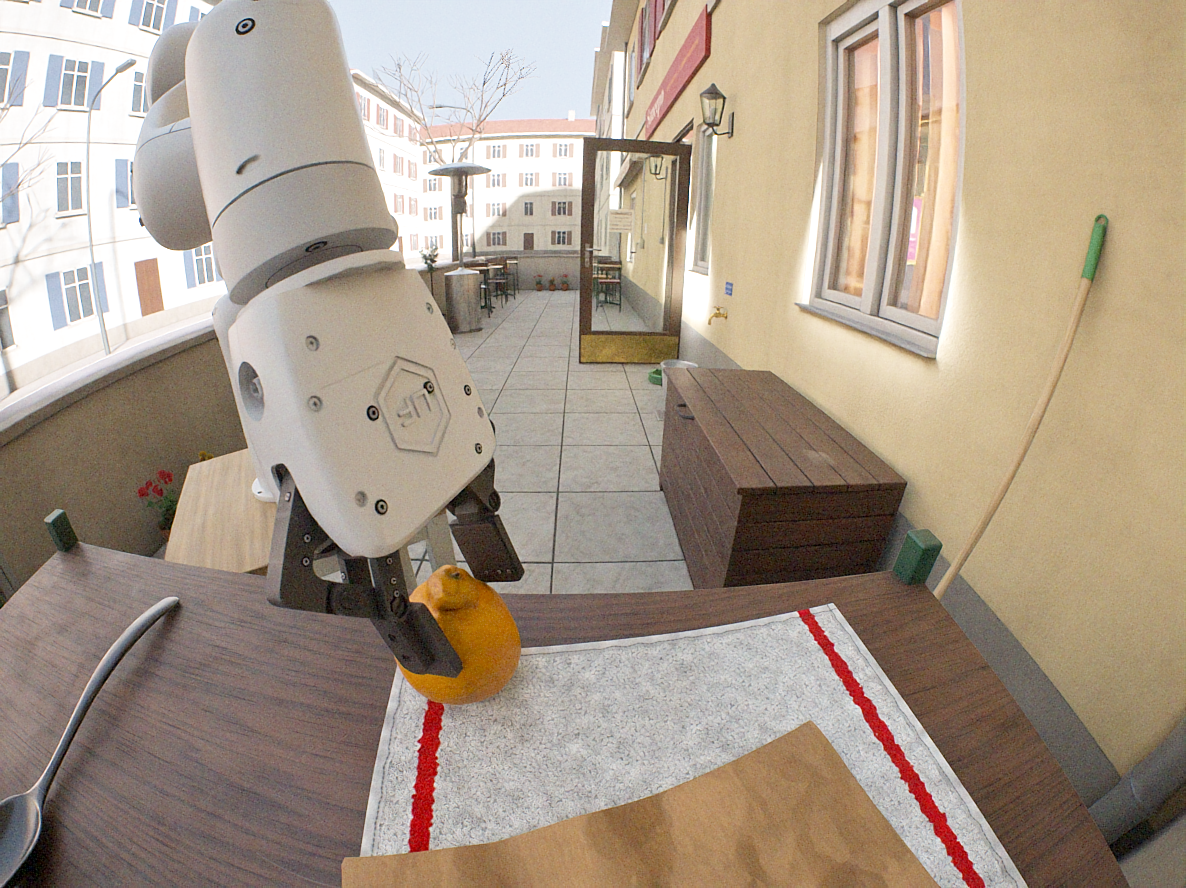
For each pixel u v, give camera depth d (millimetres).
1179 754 202
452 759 188
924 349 1040
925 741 187
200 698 183
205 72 87
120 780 113
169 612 235
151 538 1354
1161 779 215
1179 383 343
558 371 3900
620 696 232
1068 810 119
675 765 193
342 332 136
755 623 283
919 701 216
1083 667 496
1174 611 326
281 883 110
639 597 311
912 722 200
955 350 919
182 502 537
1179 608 317
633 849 147
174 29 157
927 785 162
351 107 129
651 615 295
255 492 570
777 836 151
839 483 1033
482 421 208
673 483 1818
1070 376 585
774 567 1143
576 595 311
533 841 150
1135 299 413
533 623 285
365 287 148
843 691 227
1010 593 725
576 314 6834
